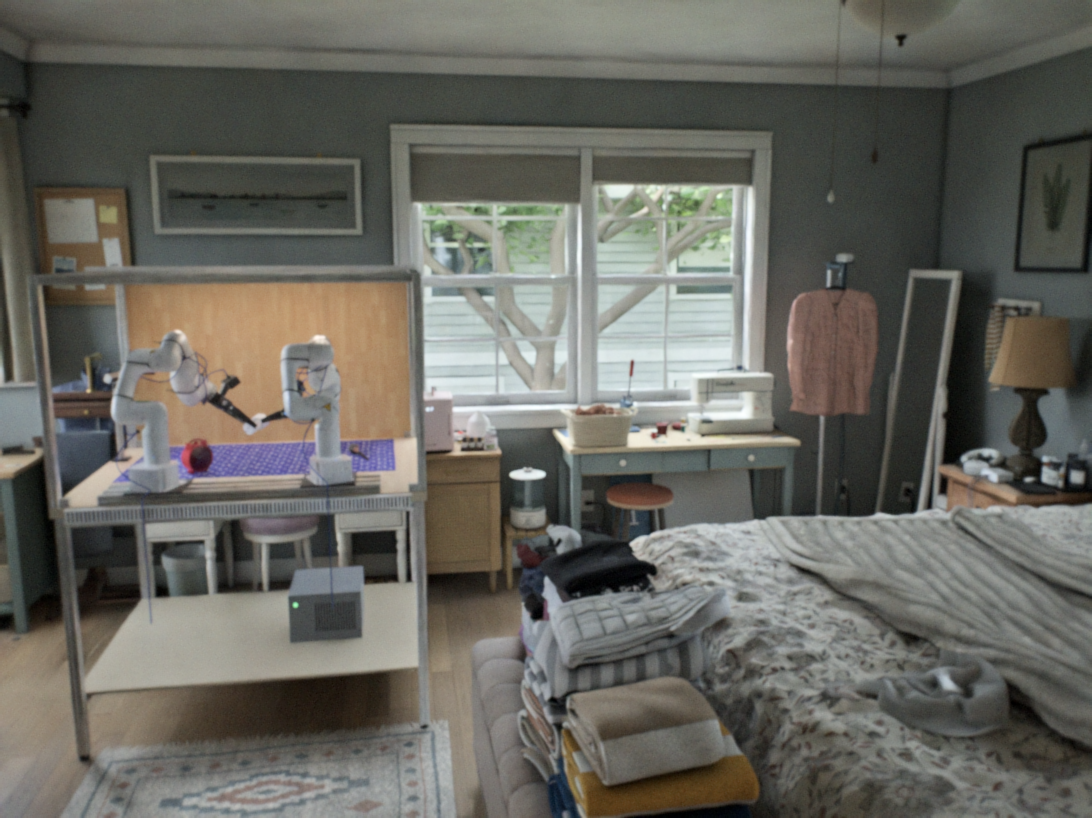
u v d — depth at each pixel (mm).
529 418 4789
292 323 3836
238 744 3151
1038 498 3757
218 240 4416
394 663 3262
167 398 3799
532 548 2754
